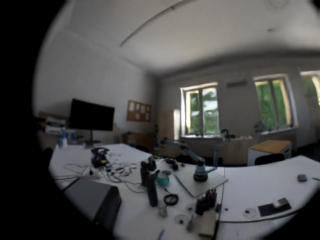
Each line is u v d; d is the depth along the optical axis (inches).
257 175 23.22
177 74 158.97
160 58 116.75
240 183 21.89
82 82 55.17
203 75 134.78
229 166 77.88
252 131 93.52
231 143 87.37
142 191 18.73
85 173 13.33
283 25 44.00
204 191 20.64
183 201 16.67
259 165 30.11
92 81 66.42
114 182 17.99
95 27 45.04
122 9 41.05
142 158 46.99
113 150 48.65
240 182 22.48
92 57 63.48
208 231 5.39
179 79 158.17
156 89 172.76
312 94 47.53
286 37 55.52
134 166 35.15
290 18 32.62
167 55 111.85
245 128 98.38
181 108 143.29
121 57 99.12
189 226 7.00
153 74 157.92
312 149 35.98
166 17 59.09
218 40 86.46
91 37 52.84
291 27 40.67
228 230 5.32
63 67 32.92
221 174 31.01
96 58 68.55
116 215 5.75
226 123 110.36
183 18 61.47
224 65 127.27
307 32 32.25
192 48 100.95
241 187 19.53
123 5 37.94
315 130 45.69
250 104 102.08
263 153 41.04
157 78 171.94
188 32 77.53
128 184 19.78
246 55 105.11
